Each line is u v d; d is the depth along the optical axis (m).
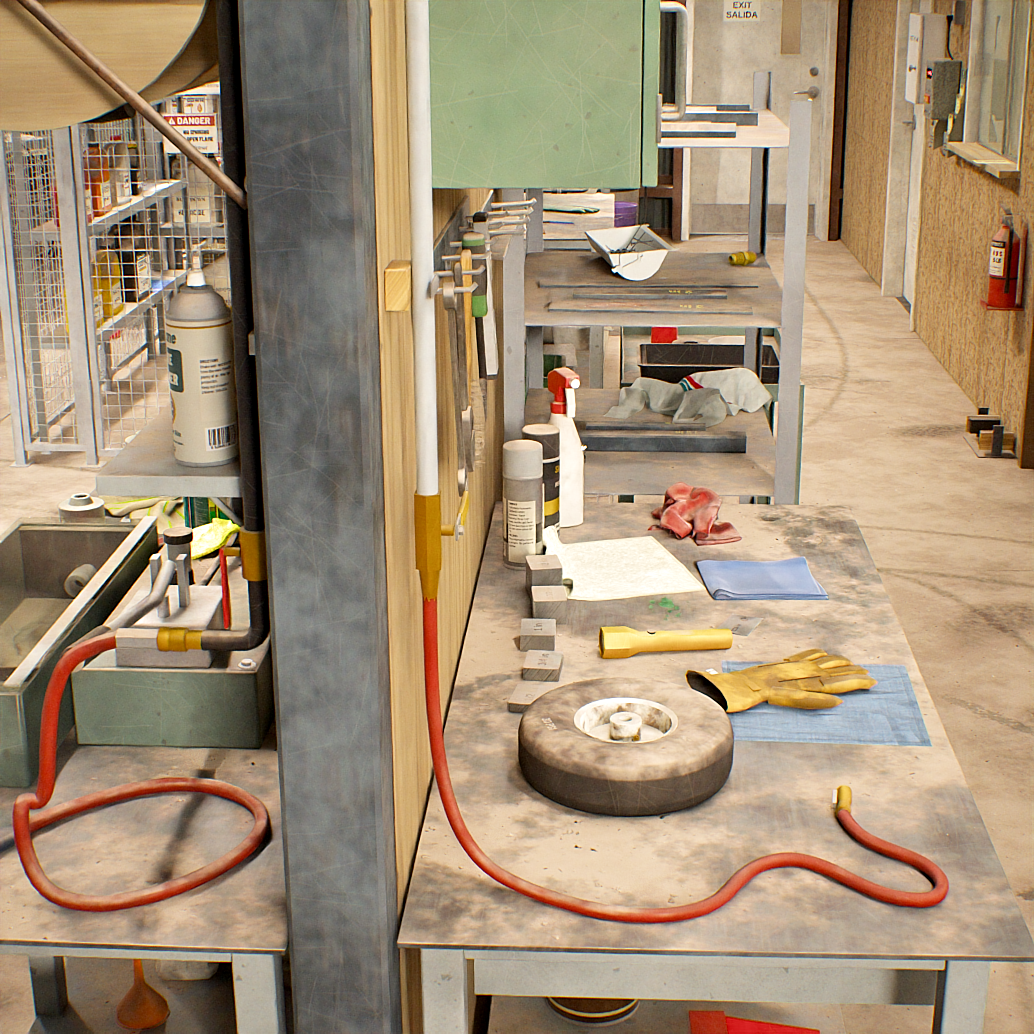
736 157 11.736
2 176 6.191
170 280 7.826
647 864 1.855
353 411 1.506
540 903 1.780
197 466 1.712
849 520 2.992
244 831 1.931
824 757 2.102
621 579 2.702
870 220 10.328
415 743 1.915
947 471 6.390
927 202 8.443
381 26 1.558
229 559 2.488
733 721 2.201
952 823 1.937
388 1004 1.706
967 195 7.481
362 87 1.447
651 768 1.927
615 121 1.744
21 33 1.554
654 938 1.714
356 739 1.608
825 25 11.382
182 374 1.685
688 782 1.945
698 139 3.058
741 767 2.078
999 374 6.834
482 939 1.714
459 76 1.739
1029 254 6.349
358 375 1.495
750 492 3.153
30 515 5.946
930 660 4.664
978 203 7.252
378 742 1.613
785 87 11.566
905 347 8.446
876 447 6.711
